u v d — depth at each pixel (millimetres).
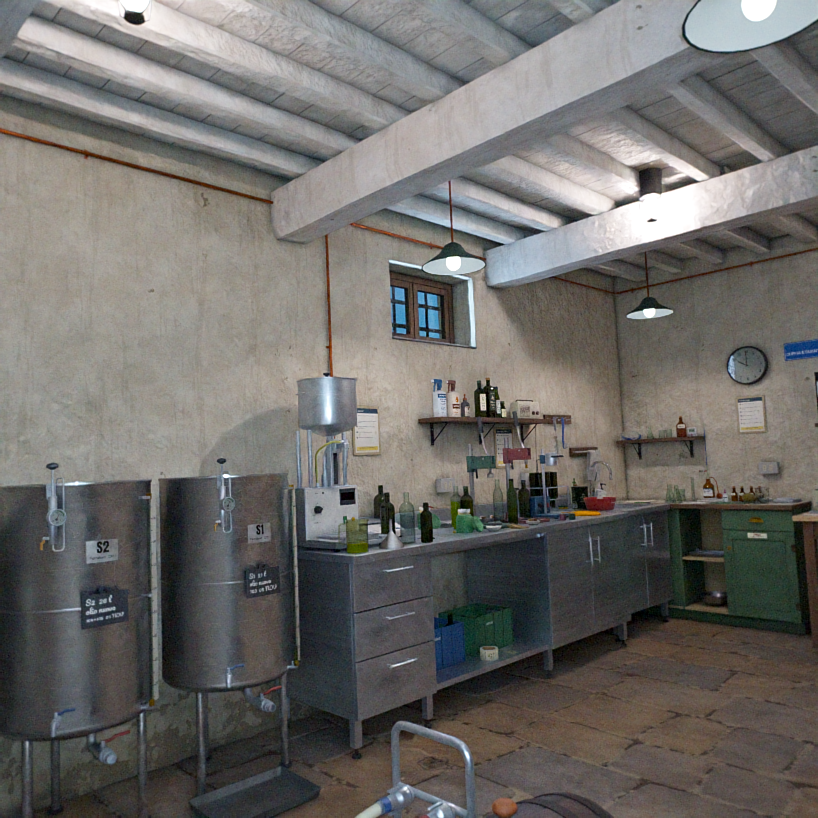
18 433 2885
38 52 2504
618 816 2553
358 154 3307
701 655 4525
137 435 3229
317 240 4056
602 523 4659
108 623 2463
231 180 3689
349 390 3562
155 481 3270
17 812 2767
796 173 3614
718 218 3912
